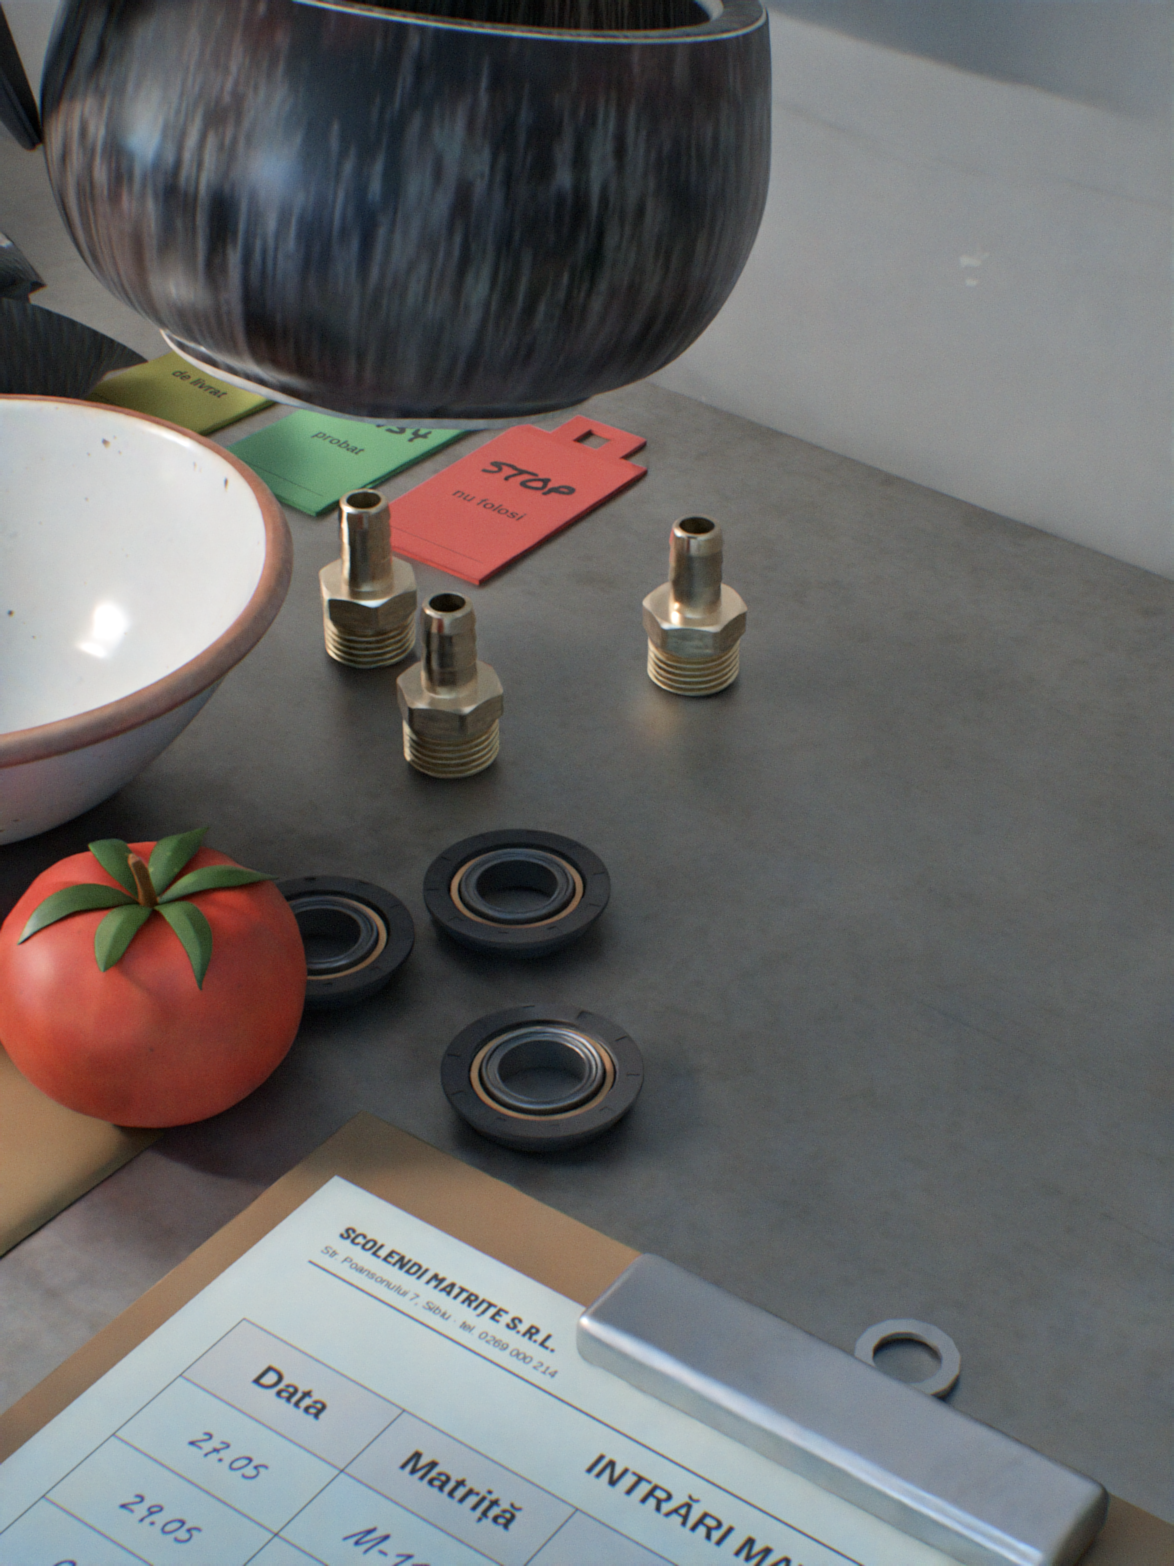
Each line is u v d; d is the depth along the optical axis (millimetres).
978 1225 521
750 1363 475
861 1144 539
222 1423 477
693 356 777
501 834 604
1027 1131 542
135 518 645
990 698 659
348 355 452
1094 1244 518
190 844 542
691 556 641
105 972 514
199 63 438
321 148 434
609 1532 459
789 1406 468
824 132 715
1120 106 658
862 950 585
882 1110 546
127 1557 455
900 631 681
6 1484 467
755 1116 545
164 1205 525
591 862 596
